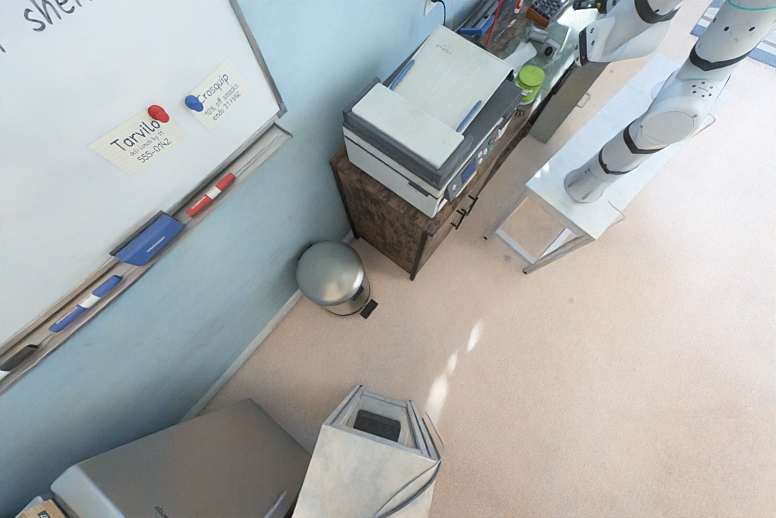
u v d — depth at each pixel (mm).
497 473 1390
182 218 644
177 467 824
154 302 781
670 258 1694
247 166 681
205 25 489
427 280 1644
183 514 731
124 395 930
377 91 781
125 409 981
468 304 1609
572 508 1360
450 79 801
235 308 1135
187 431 958
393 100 773
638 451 1426
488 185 1814
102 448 1023
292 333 1557
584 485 1384
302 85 732
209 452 945
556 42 1147
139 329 801
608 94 2012
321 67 747
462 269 1664
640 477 1398
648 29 826
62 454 889
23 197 448
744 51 693
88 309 588
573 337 1566
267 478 1026
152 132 517
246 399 1385
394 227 1120
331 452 701
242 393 1475
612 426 1452
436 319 1585
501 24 1173
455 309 1601
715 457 1428
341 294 1173
